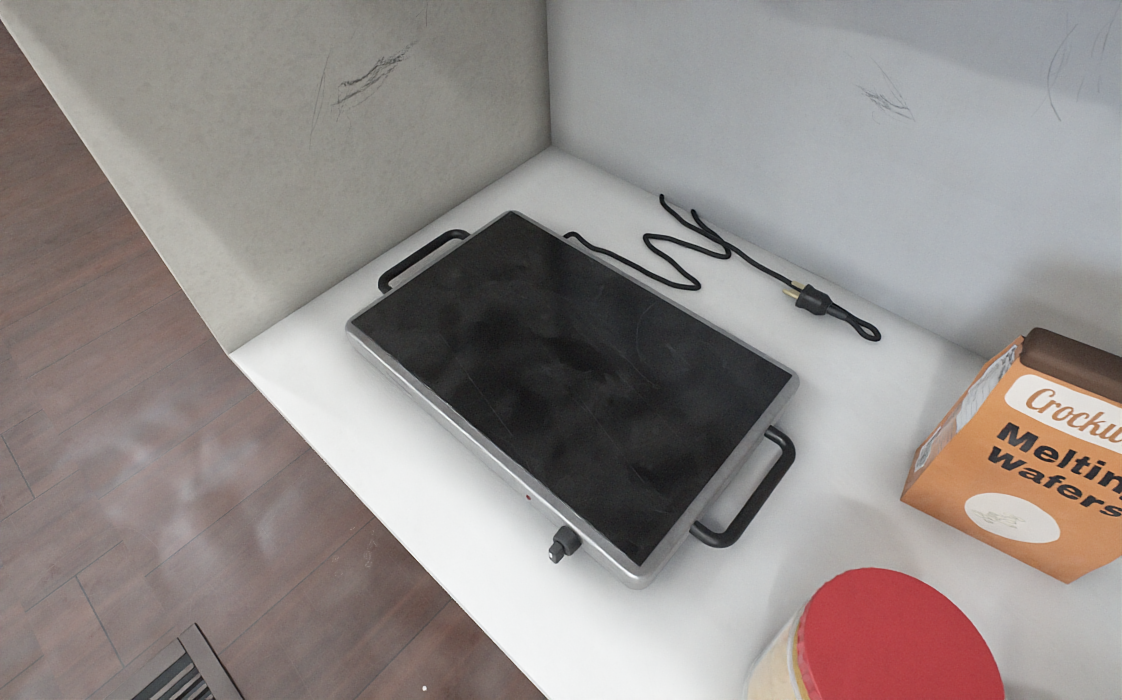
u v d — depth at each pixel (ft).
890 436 1.901
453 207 2.741
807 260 2.374
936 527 1.705
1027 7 1.485
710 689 1.468
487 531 1.752
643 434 1.793
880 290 2.223
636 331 2.054
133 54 1.560
